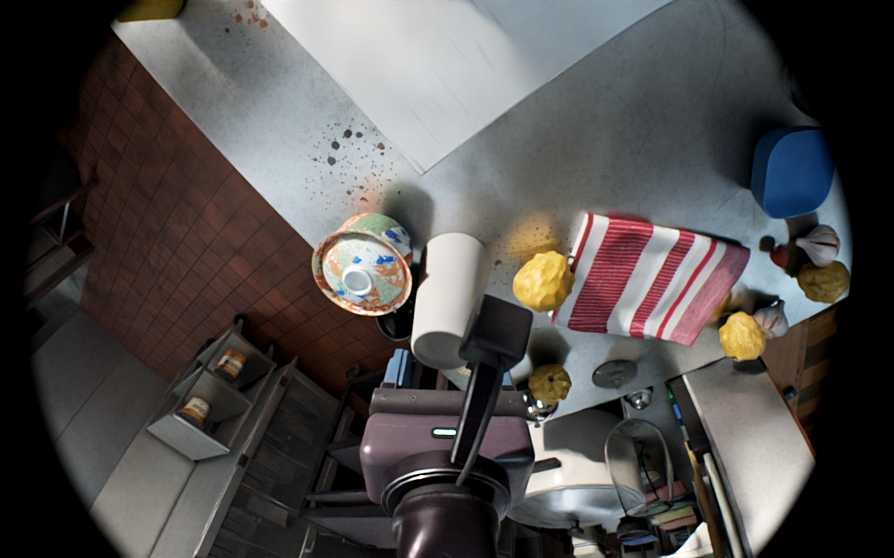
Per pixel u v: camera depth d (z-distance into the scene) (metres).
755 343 0.377
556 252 0.403
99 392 2.445
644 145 0.312
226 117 0.344
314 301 2.017
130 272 2.115
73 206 1.799
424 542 0.125
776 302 0.396
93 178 1.643
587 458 0.715
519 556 3.793
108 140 1.477
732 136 0.285
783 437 0.337
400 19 0.258
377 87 0.298
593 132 0.313
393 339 0.430
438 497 0.143
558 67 0.267
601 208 0.361
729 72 0.249
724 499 0.360
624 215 0.361
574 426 0.787
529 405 0.532
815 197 0.269
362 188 0.383
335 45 0.276
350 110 0.331
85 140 1.482
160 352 2.722
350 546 2.644
